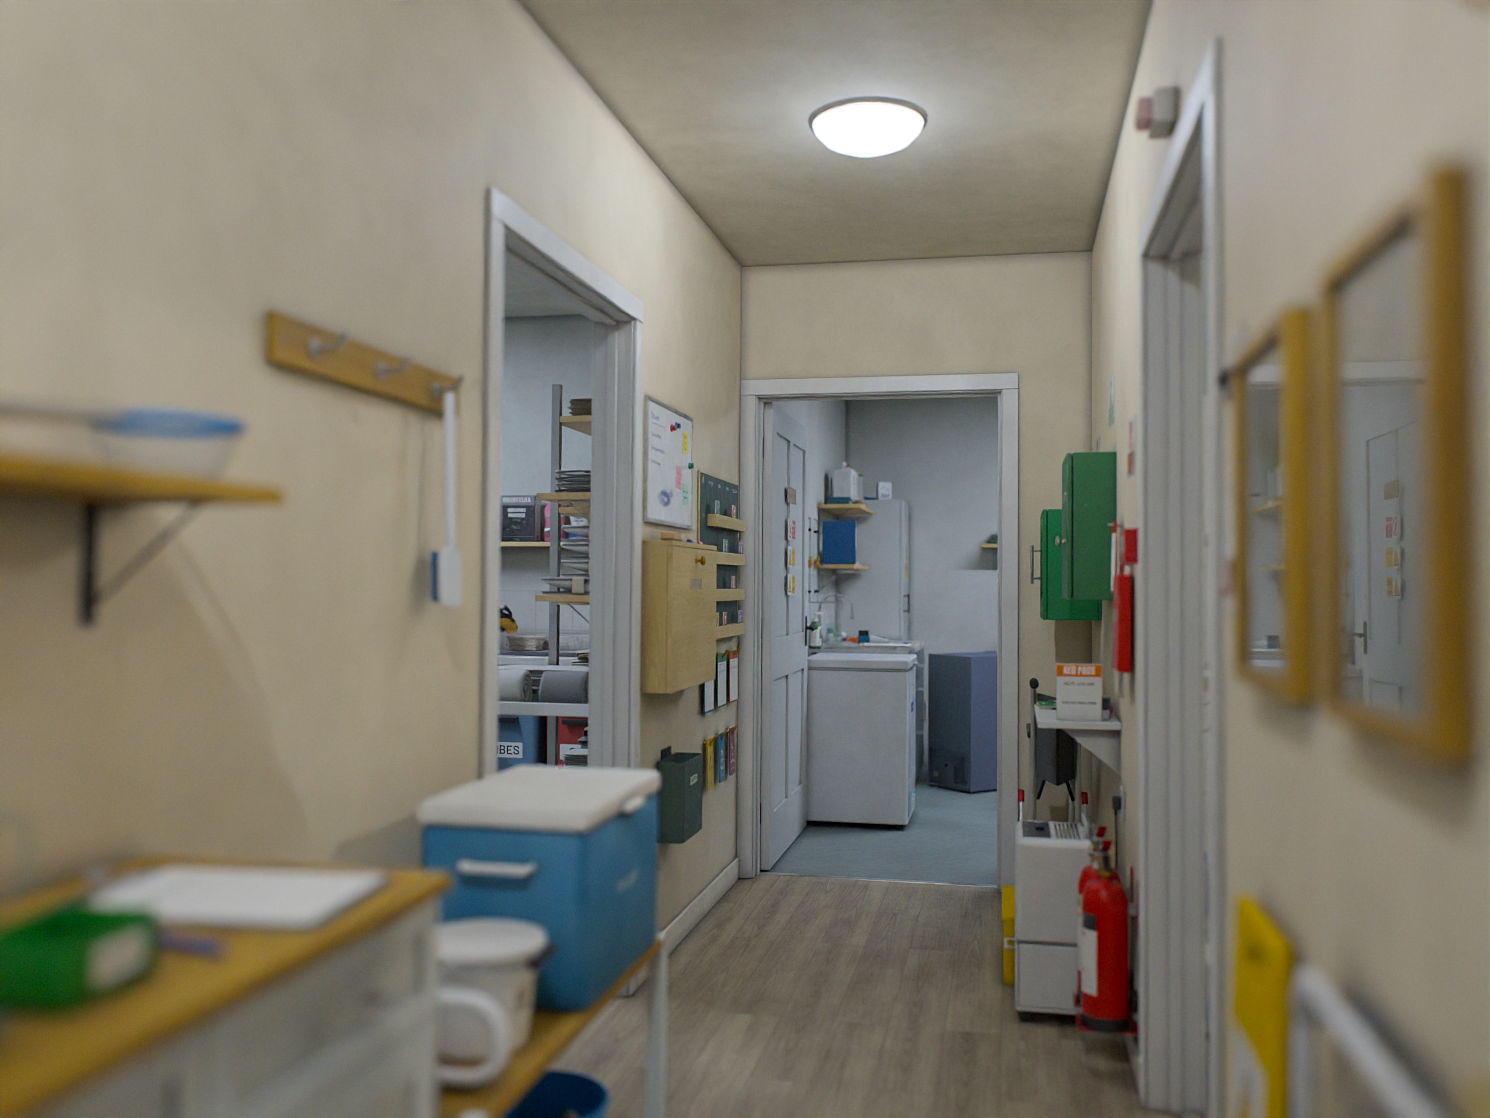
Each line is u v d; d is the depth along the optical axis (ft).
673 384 14.108
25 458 3.879
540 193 10.103
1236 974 5.366
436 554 8.031
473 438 8.849
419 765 8.047
